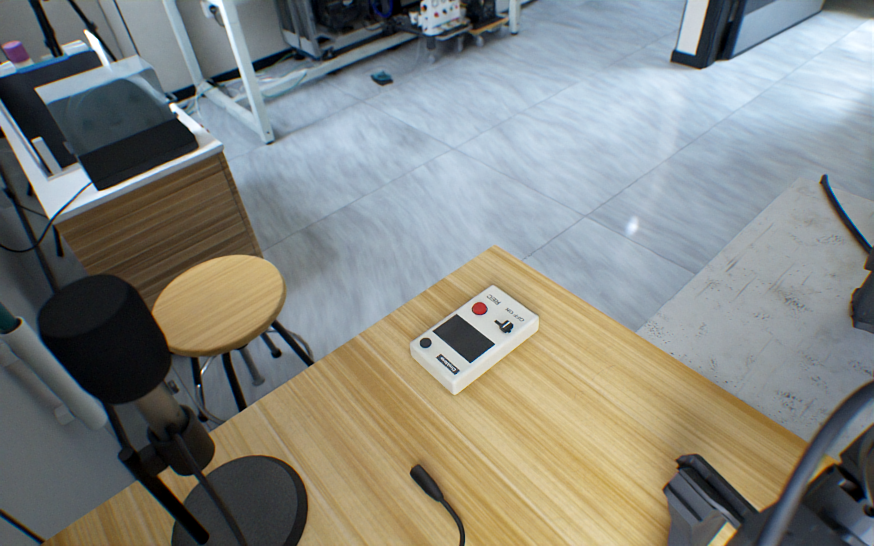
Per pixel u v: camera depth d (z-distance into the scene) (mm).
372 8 3458
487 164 2443
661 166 2303
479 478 466
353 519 451
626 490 446
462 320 563
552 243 2017
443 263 1997
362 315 1849
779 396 522
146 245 1520
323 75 3344
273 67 3519
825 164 2201
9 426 801
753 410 486
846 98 2551
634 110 2665
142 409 327
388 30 3260
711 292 625
